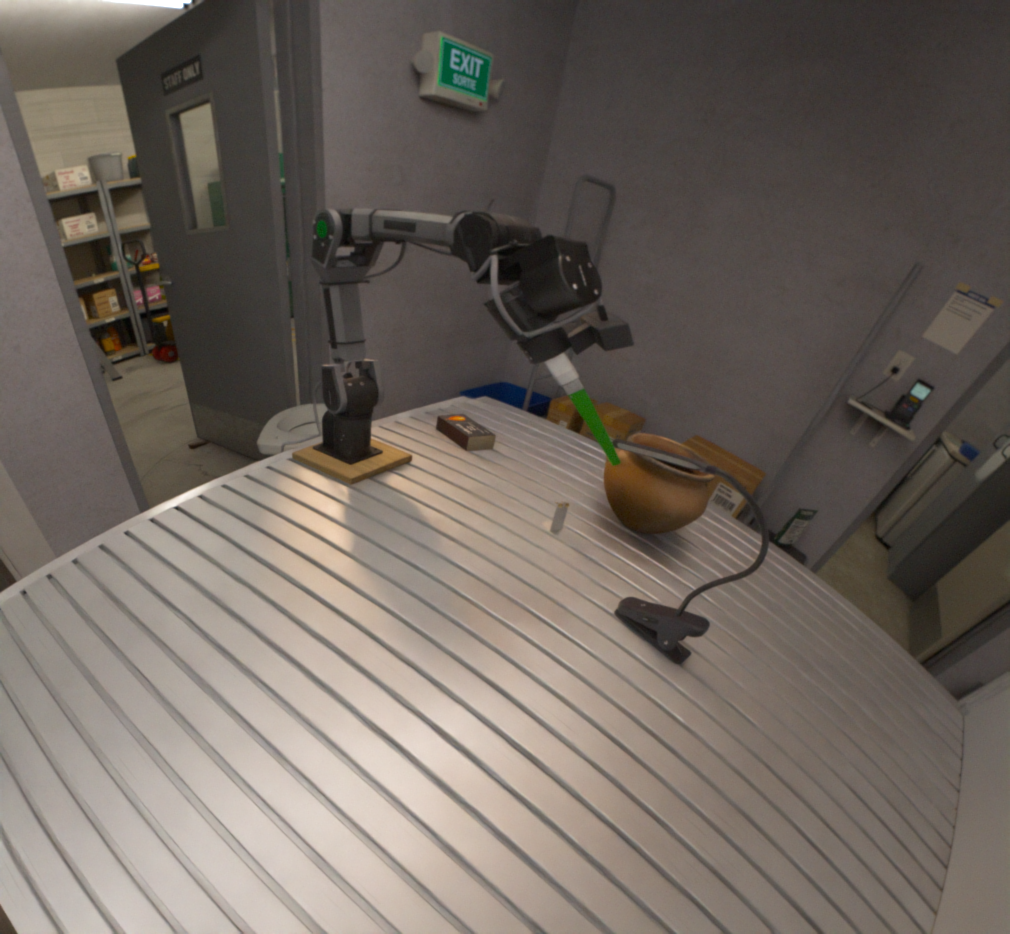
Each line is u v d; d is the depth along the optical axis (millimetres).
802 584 634
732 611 590
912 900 370
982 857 329
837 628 583
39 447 1122
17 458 1102
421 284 1367
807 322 915
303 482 736
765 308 988
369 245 413
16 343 831
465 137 804
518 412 894
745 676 533
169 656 577
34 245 638
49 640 586
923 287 541
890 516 1962
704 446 1533
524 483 732
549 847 441
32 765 500
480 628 569
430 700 521
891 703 514
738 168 626
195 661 556
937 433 822
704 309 1167
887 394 881
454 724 507
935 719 494
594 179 844
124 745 507
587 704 515
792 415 1248
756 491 1640
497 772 480
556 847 441
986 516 1182
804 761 470
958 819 406
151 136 808
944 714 498
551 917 410
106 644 592
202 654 561
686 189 794
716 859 424
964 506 1257
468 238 277
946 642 1318
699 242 943
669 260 1084
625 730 498
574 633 565
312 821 463
